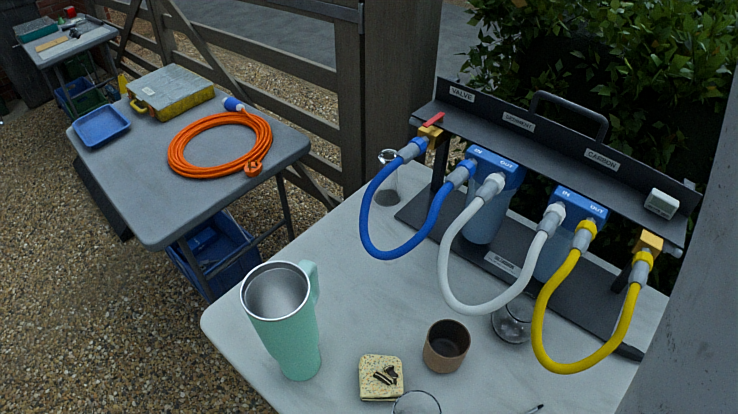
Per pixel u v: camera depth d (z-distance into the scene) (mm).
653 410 183
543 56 948
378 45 1053
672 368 170
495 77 1155
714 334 141
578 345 711
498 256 869
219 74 1818
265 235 1363
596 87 821
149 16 2033
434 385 666
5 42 2526
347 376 679
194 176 1064
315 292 655
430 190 1030
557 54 920
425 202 997
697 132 758
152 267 1736
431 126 769
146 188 1048
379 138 1271
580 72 902
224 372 1385
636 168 613
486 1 871
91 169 1116
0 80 3063
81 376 1306
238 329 743
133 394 1283
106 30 2223
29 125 2766
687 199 566
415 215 963
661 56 660
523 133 743
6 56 2577
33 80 2848
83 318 1502
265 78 3157
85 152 1186
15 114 2933
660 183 592
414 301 798
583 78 905
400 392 619
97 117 1351
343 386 665
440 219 954
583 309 760
